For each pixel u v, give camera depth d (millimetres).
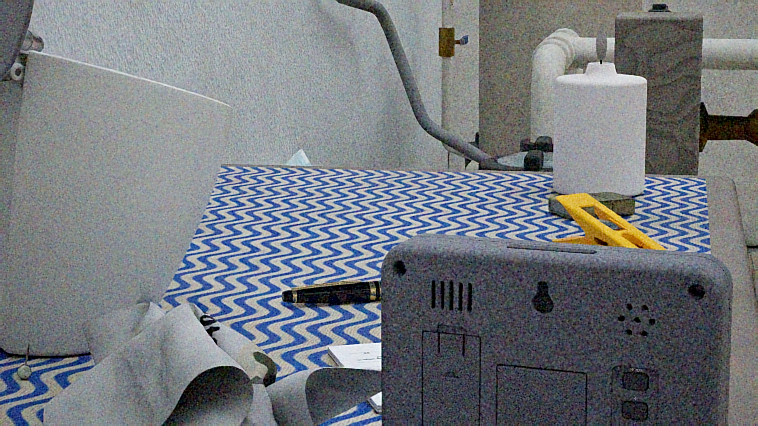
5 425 703
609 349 569
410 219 1188
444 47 3293
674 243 1095
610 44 2499
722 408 567
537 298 582
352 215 1205
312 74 2427
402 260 593
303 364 799
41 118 770
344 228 1154
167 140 790
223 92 1958
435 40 3624
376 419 709
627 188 1269
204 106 804
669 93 1636
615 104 1252
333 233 1135
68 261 789
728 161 3744
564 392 578
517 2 2825
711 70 3714
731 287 570
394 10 3099
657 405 567
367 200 1270
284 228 1155
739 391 753
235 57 2006
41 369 792
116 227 790
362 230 1146
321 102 2494
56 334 804
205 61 1880
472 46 3810
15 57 743
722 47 2465
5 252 807
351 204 1252
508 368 585
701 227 1152
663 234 1126
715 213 1212
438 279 589
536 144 2289
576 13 2800
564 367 577
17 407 730
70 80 767
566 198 1089
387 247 1086
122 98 773
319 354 817
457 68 3827
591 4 2801
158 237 808
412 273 593
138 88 775
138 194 789
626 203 1194
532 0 2810
